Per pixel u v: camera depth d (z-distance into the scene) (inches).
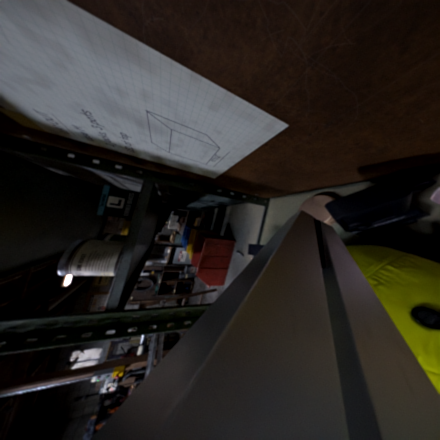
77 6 2.77
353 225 7.31
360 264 5.19
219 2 2.46
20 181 16.22
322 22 2.52
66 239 26.82
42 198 19.54
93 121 6.47
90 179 24.87
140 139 7.47
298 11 2.44
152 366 41.37
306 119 4.67
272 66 3.31
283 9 2.44
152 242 45.27
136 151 9.04
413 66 2.94
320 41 2.77
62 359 124.86
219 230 30.47
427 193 6.64
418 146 5.14
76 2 2.72
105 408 93.97
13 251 17.65
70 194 24.57
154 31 2.98
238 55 3.19
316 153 6.48
